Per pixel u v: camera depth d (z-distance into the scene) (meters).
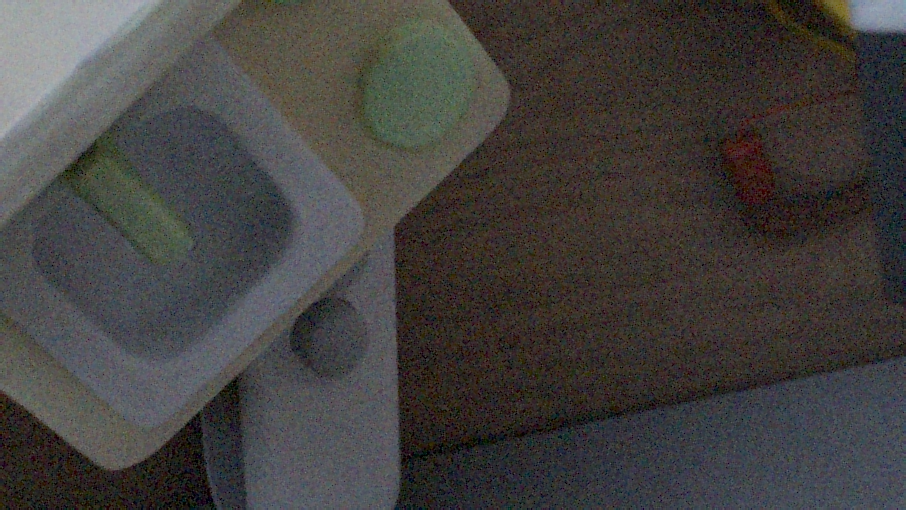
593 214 0.394
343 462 0.346
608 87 0.380
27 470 0.352
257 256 0.244
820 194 0.425
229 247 0.248
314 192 0.238
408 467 0.393
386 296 0.334
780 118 0.408
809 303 0.440
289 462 0.340
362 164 0.244
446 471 0.394
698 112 0.396
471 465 0.397
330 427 0.341
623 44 0.377
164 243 0.211
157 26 0.181
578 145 0.383
